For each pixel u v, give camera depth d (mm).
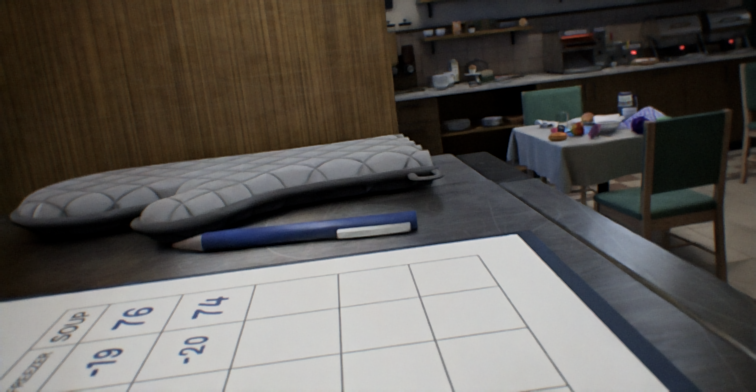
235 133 604
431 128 5831
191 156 603
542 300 250
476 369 206
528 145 4060
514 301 252
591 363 201
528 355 210
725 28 6182
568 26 6463
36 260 402
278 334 247
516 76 6278
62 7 562
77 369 237
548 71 6429
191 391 212
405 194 460
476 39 6374
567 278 271
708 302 249
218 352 238
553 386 191
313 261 329
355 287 285
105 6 566
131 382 223
